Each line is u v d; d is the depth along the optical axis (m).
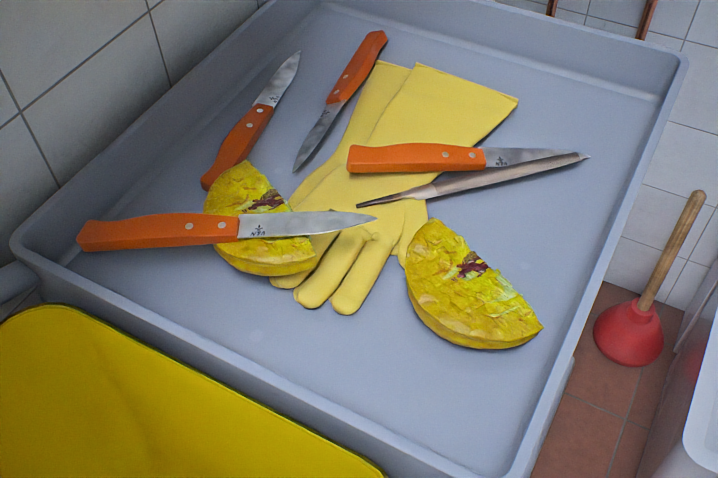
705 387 0.996
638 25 1.075
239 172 0.556
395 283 0.549
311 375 0.500
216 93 0.681
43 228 0.542
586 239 0.571
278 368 0.504
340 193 0.591
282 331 0.524
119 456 0.673
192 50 0.682
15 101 0.520
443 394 0.487
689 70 1.085
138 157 0.612
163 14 0.628
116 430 0.639
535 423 0.415
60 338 0.520
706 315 1.159
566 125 0.659
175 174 0.634
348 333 0.521
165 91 0.668
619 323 1.353
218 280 0.556
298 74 0.721
